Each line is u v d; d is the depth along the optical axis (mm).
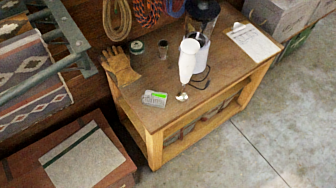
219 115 1937
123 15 1073
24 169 1301
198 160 1821
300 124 2032
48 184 1263
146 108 1156
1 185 1240
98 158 1358
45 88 751
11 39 622
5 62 607
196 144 1896
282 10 1393
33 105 768
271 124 2023
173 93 1213
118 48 1311
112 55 1284
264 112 2090
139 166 1775
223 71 1309
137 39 1422
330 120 2065
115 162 1350
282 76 2340
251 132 1973
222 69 1317
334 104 2169
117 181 1314
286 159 1842
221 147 1889
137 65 1307
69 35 638
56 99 818
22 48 620
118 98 1597
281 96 2196
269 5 1455
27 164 1319
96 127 1467
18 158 1335
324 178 1756
